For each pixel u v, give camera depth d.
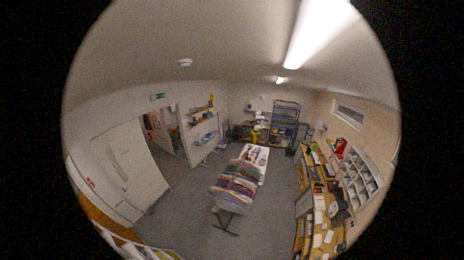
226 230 1.090
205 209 1.586
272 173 2.557
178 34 0.212
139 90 1.121
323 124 1.903
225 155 3.448
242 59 0.624
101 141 0.497
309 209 0.879
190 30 0.206
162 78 1.109
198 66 0.799
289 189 1.928
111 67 0.174
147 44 0.195
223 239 0.951
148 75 0.689
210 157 3.327
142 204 0.990
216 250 0.705
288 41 0.251
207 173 2.636
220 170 2.771
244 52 0.470
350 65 0.159
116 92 0.718
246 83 3.731
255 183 0.994
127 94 0.926
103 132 0.577
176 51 0.359
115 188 0.607
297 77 1.090
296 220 1.082
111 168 0.603
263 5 0.097
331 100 1.663
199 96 2.641
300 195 1.424
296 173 2.387
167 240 0.657
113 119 0.750
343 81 0.433
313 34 0.118
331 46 0.143
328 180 1.063
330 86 0.952
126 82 0.591
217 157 3.338
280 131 3.494
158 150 3.438
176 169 2.646
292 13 0.095
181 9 0.096
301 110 3.152
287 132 3.373
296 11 0.082
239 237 0.992
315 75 0.672
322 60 0.296
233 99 4.217
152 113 3.043
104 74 0.172
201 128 2.968
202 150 3.160
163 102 1.654
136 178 1.040
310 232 0.501
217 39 0.304
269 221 1.251
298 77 1.070
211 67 0.905
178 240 0.751
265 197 1.850
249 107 3.841
